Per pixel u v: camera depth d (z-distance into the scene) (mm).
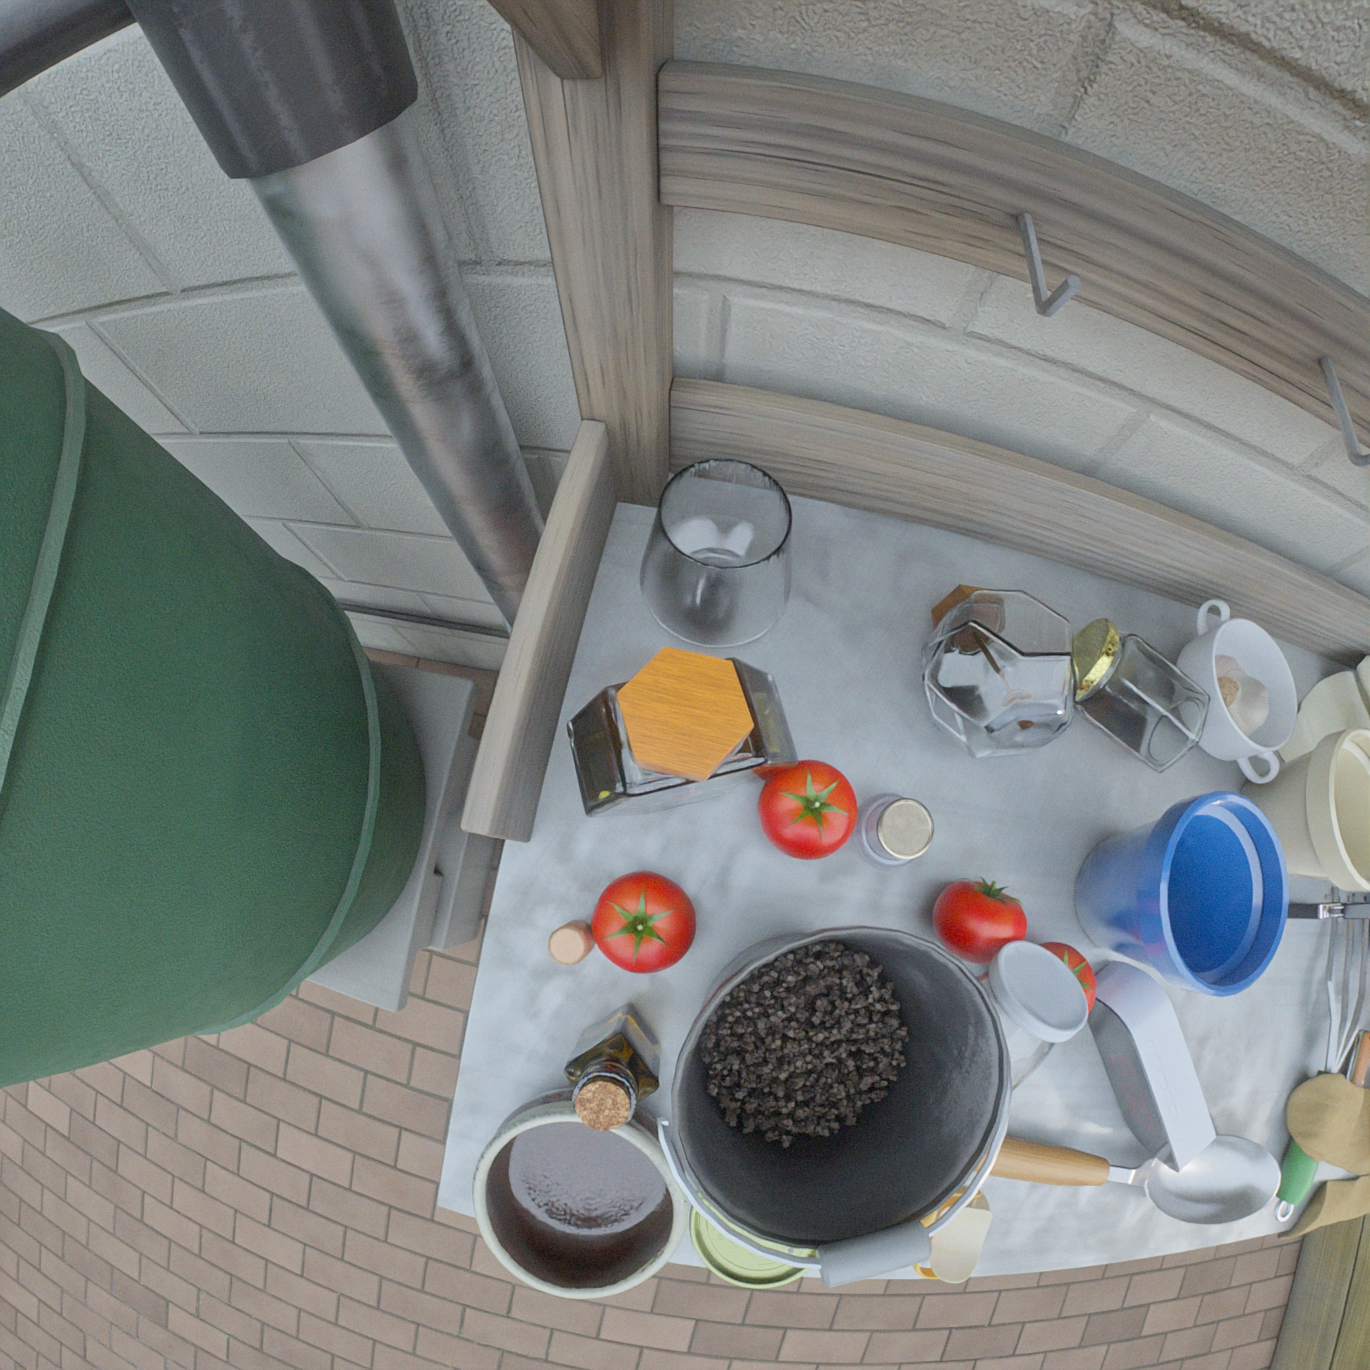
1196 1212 260
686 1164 203
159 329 370
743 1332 896
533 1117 261
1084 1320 854
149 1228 891
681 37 174
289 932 437
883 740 379
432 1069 1063
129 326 362
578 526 332
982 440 384
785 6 154
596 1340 888
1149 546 360
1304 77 105
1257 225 167
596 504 363
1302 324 153
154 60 162
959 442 339
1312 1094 279
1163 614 408
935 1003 264
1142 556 373
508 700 292
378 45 132
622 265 229
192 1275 864
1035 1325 862
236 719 344
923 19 146
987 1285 906
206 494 380
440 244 233
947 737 380
